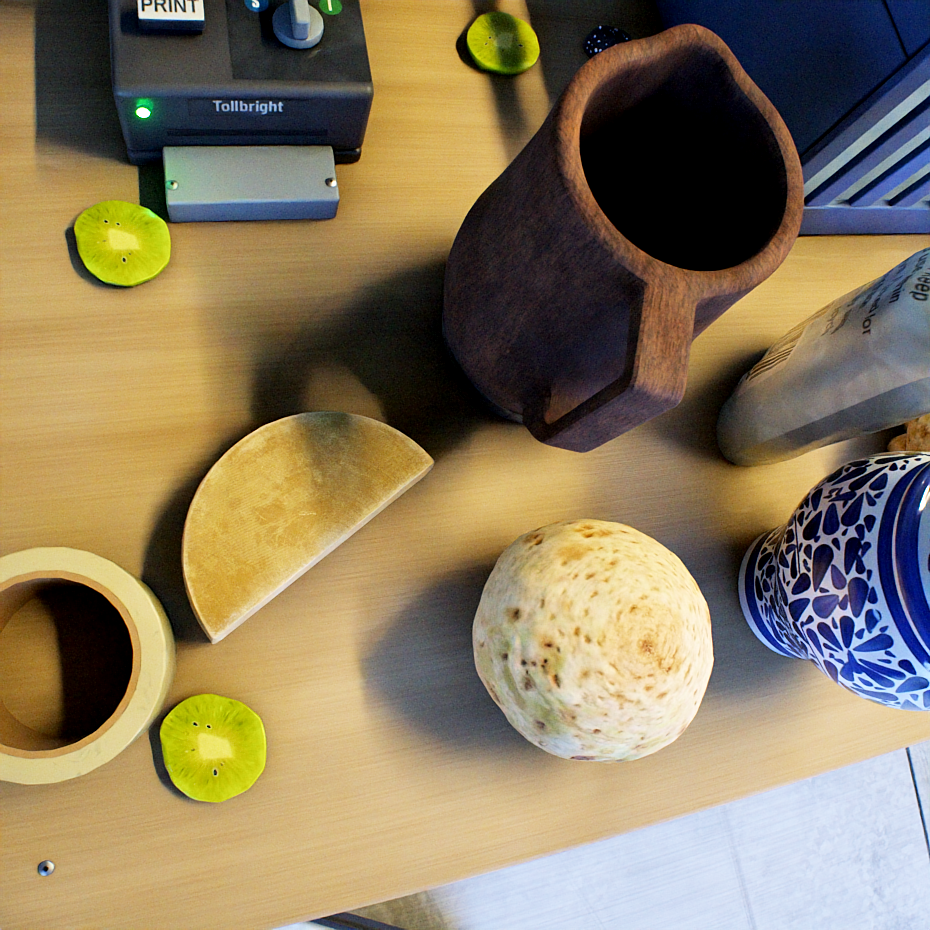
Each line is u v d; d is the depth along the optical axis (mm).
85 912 319
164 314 386
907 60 343
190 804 340
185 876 333
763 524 454
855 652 331
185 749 336
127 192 395
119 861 327
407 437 378
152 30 349
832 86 386
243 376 390
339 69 374
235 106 367
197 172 387
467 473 411
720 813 1313
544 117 478
